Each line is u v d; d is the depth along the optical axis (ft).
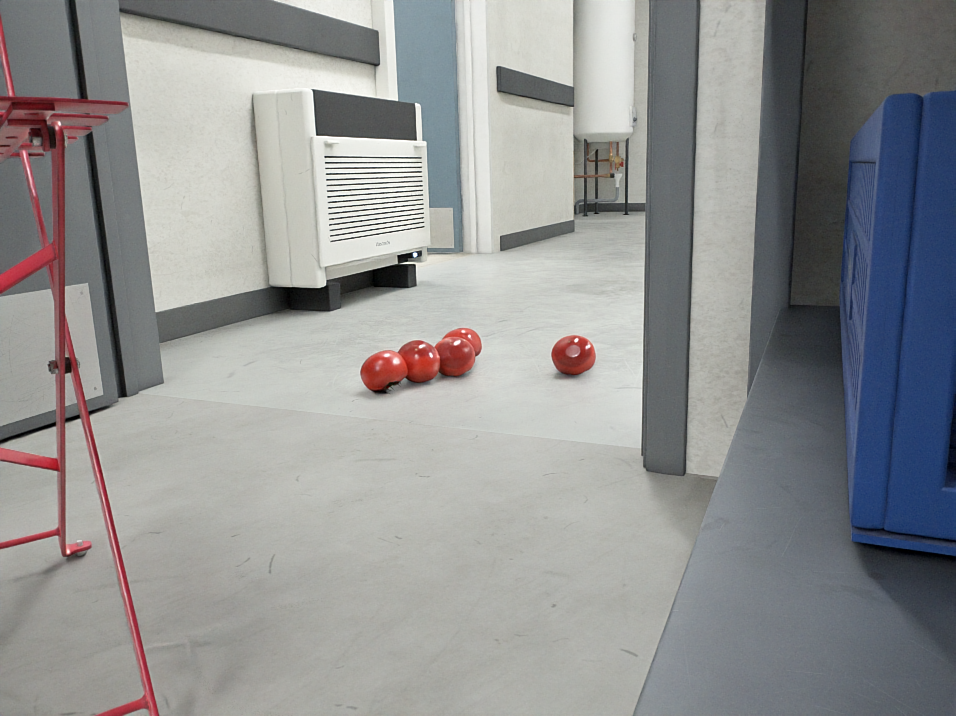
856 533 1.058
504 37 12.924
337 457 3.778
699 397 3.367
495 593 2.517
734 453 1.453
